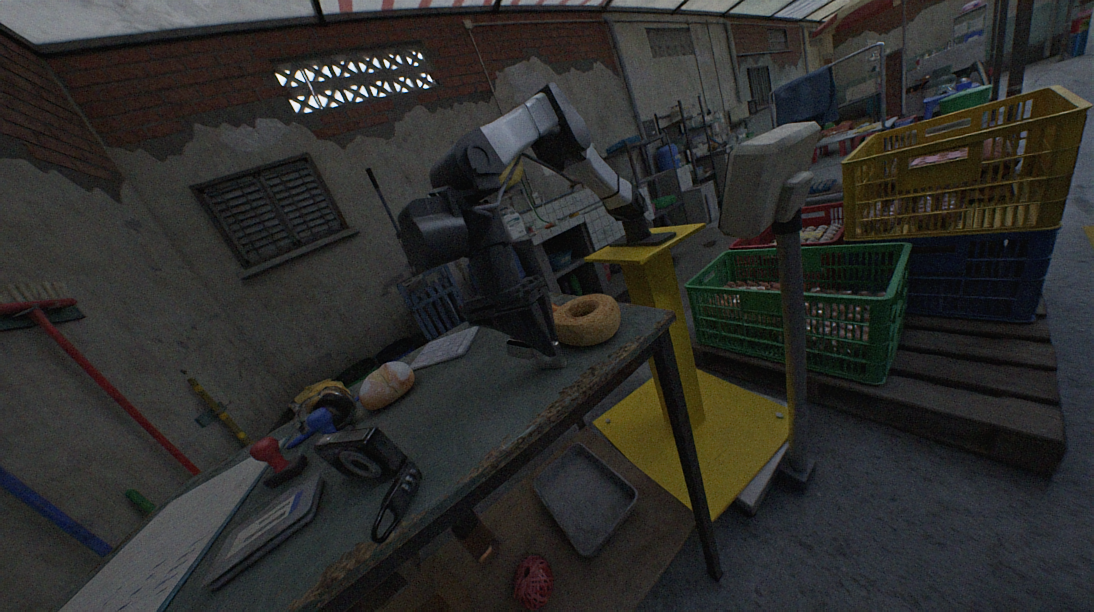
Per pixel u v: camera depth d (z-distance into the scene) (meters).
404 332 2.267
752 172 0.376
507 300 0.302
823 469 0.686
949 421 0.638
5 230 0.788
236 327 1.708
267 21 1.596
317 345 1.959
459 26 2.216
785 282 0.492
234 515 0.306
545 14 2.598
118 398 0.848
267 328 1.796
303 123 1.782
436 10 2.091
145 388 0.991
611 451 0.789
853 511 0.586
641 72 3.327
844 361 0.749
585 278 2.712
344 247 1.993
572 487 0.727
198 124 1.515
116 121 1.339
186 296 1.423
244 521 0.288
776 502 0.668
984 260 0.677
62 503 0.639
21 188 0.882
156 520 0.359
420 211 0.255
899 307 0.736
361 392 0.416
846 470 0.661
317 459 0.358
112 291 1.043
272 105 1.685
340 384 0.495
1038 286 0.627
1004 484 0.512
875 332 0.656
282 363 1.856
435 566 0.513
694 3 3.521
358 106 1.934
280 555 0.225
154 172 1.441
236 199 1.642
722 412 0.865
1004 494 0.500
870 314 0.646
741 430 0.783
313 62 1.812
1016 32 1.198
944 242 0.726
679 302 0.727
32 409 0.671
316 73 1.808
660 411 0.977
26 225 0.851
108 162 1.308
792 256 0.464
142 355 1.042
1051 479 0.487
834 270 0.998
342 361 2.051
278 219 1.756
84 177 1.143
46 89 1.138
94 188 1.170
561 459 0.793
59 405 0.729
